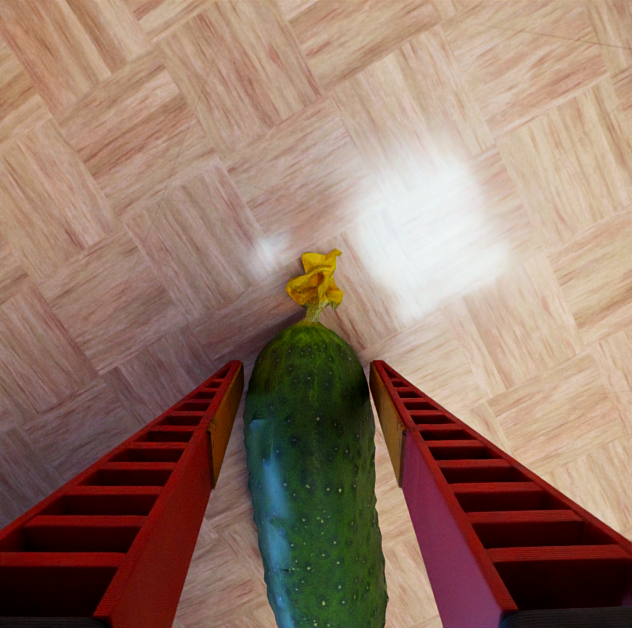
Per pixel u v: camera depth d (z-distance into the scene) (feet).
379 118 0.512
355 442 0.479
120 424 0.612
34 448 0.624
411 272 0.556
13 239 0.551
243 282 0.561
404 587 0.675
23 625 0.168
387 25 0.488
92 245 0.552
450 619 0.239
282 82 0.504
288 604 0.506
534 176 0.526
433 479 0.275
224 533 0.654
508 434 0.609
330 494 0.464
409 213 0.538
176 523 0.263
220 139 0.520
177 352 0.585
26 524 0.229
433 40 0.491
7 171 0.531
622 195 0.529
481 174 0.526
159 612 0.230
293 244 0.549
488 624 0.188
